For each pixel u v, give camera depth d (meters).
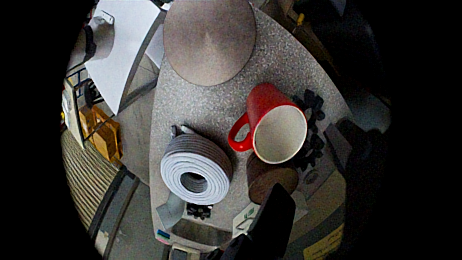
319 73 0.193
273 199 0.060
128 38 0.287
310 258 0.231
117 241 0.865
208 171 0.229
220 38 0.125
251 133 0.151
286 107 0.199
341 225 0.197
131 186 1.639
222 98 0.228
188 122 0.251
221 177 0.239
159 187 0.366
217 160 0.230
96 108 1.190
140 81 1.103
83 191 0.836
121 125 1.361
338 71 0.288
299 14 0.228
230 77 0.145
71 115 0.457
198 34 0.123
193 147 0.222
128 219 1.249
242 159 0.289
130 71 0.346
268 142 0.198
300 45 0.176
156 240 1.299
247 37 0.123
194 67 0.140
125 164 1.730
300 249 0.294
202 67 0.140
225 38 0.125
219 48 0.130
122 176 1.625
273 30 0.171
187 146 0.221
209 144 0.238
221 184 0.247
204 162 0.221
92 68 0.312
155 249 1.180
